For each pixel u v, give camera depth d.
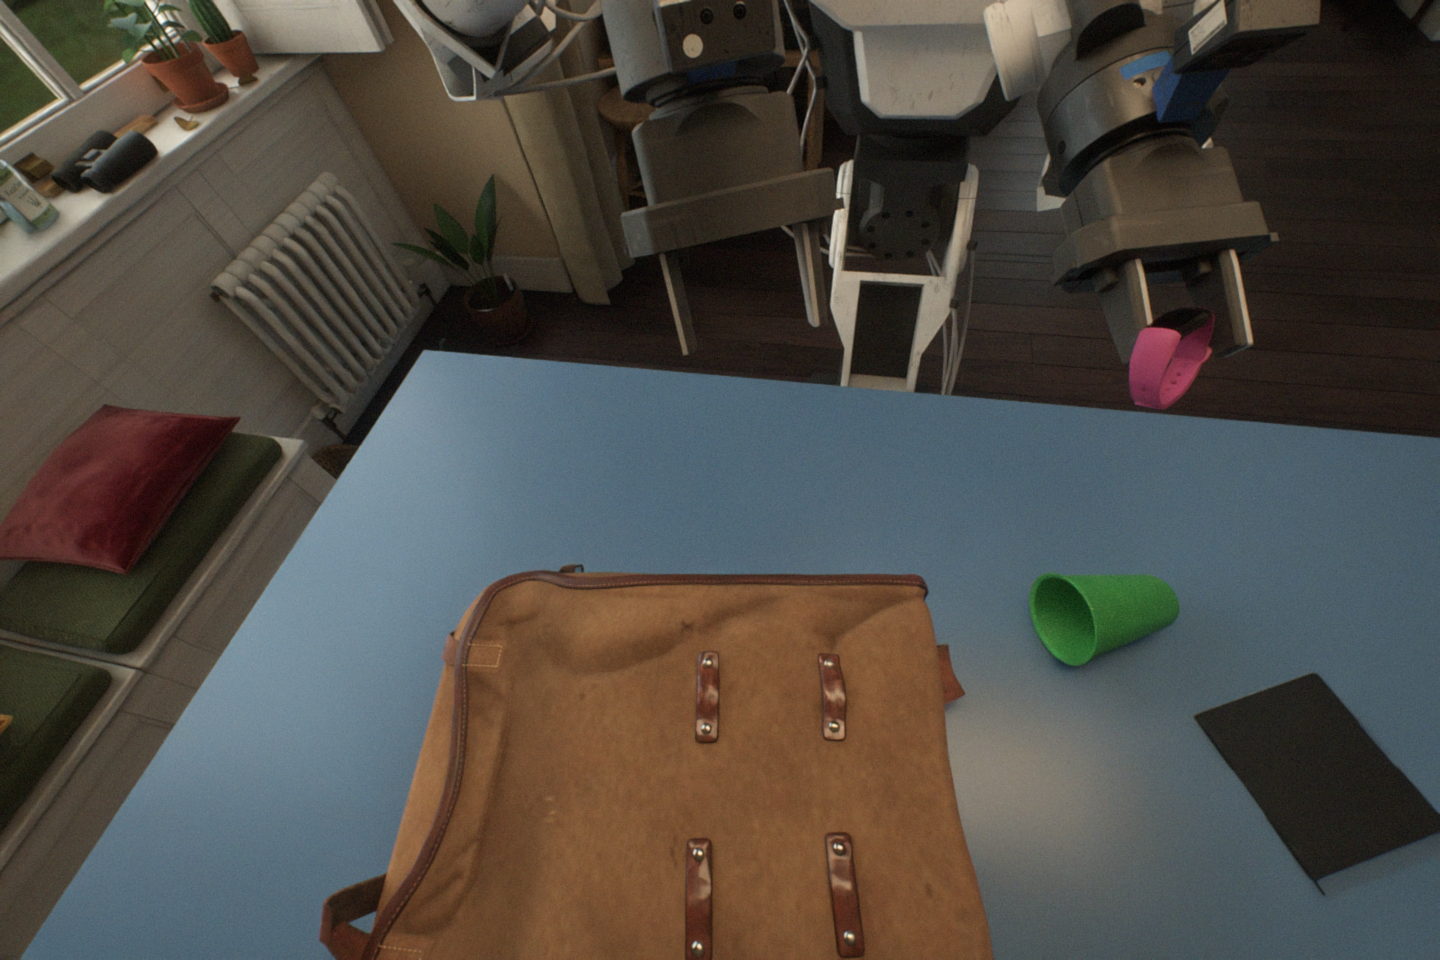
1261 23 0.293
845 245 0.839
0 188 1.090
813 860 0.366
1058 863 0.490
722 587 0.472
